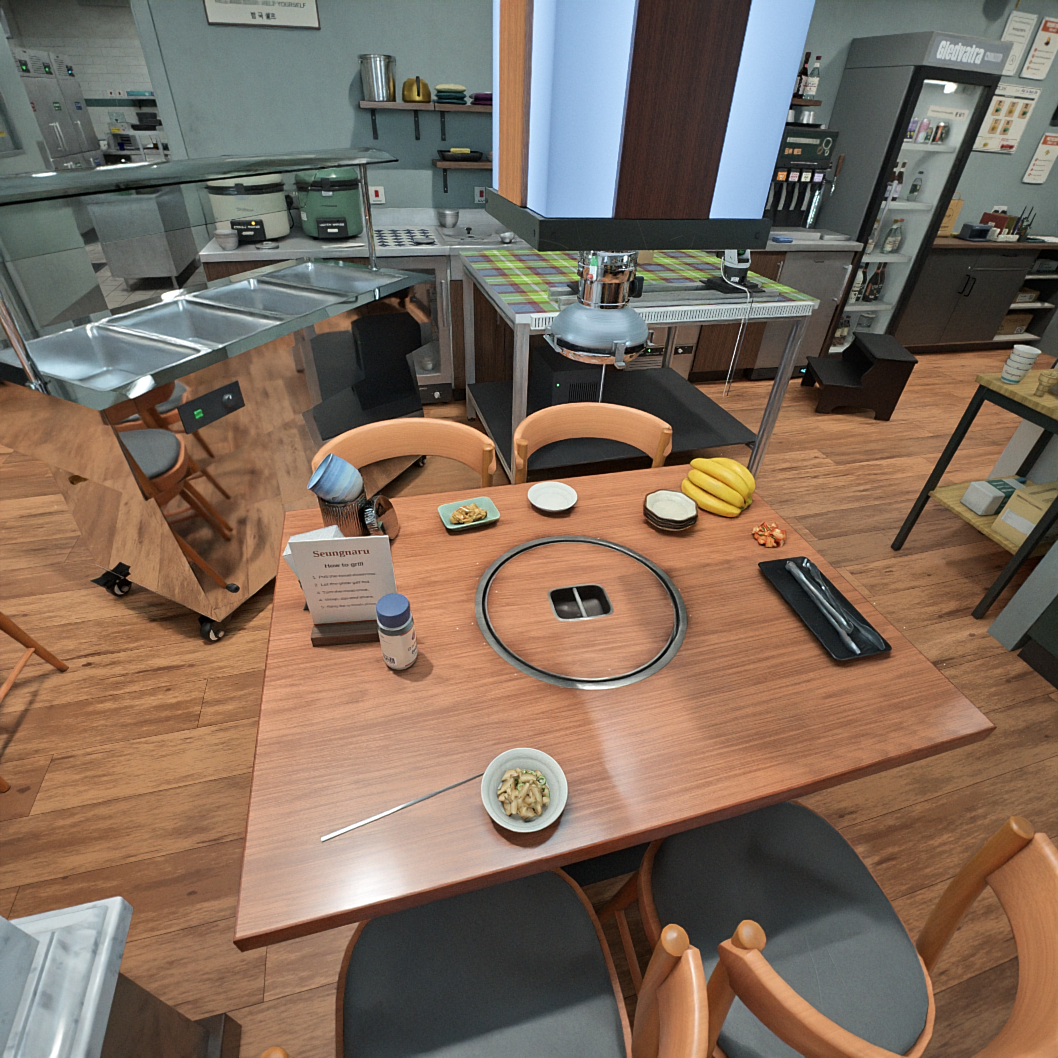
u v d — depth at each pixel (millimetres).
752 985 586
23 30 7159
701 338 3530
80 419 1330
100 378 1721
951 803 1504
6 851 1316
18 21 7096
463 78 2934
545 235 531
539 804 716
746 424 3328
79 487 1681
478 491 1332
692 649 965
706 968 827
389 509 1169
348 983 801
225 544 1754
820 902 901
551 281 2293
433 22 2762
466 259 2572
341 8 2640
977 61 2957
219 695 1700
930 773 1574
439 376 3242
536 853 691
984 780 1560
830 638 987
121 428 1307
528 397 2960
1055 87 3779
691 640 981
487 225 3360
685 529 1241
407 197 3202
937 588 2213
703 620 1021
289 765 770
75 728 1588
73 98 6866
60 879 1275
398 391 2415
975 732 848
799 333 2311
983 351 4643
